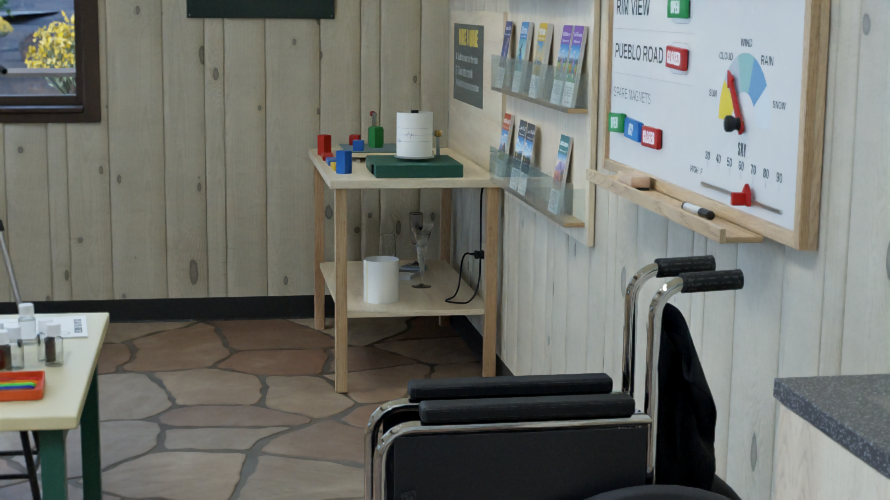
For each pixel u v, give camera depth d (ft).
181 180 19.006
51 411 8.670
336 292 15.674
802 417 5.355
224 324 19.178
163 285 19.210
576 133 12.401
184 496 12.489
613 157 11.229
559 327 13.412
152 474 13.058
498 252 16.204
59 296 18.999
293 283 19.507
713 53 8.951
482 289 17.201
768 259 8.331
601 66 11.811
